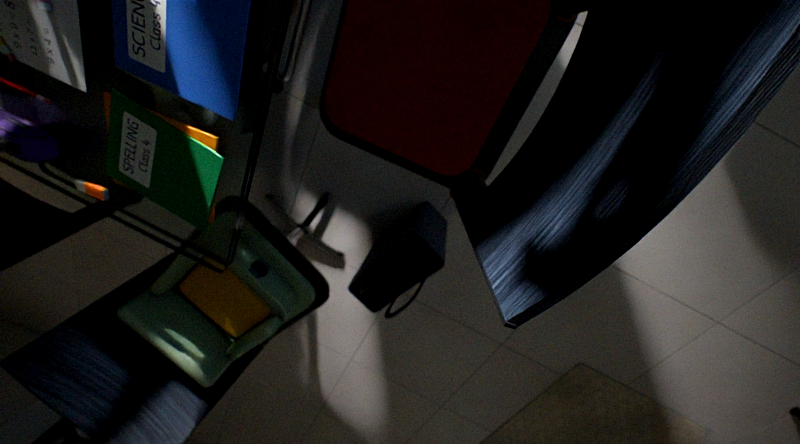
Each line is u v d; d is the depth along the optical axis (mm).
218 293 900
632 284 1240
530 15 555
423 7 582
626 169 329
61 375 781
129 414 841
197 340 907
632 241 303
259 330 863
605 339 1377
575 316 1357
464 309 1461
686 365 1351
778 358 1252
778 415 1367
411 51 618
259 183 1388
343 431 2109
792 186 991
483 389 1665
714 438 1494
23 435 2026
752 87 236
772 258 1095
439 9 578
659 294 1236
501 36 577
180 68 456
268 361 1939
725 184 1026
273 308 898
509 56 588
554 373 1519
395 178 1248
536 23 558
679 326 1278
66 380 785
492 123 645
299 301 982
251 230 900
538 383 1568
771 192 1009
